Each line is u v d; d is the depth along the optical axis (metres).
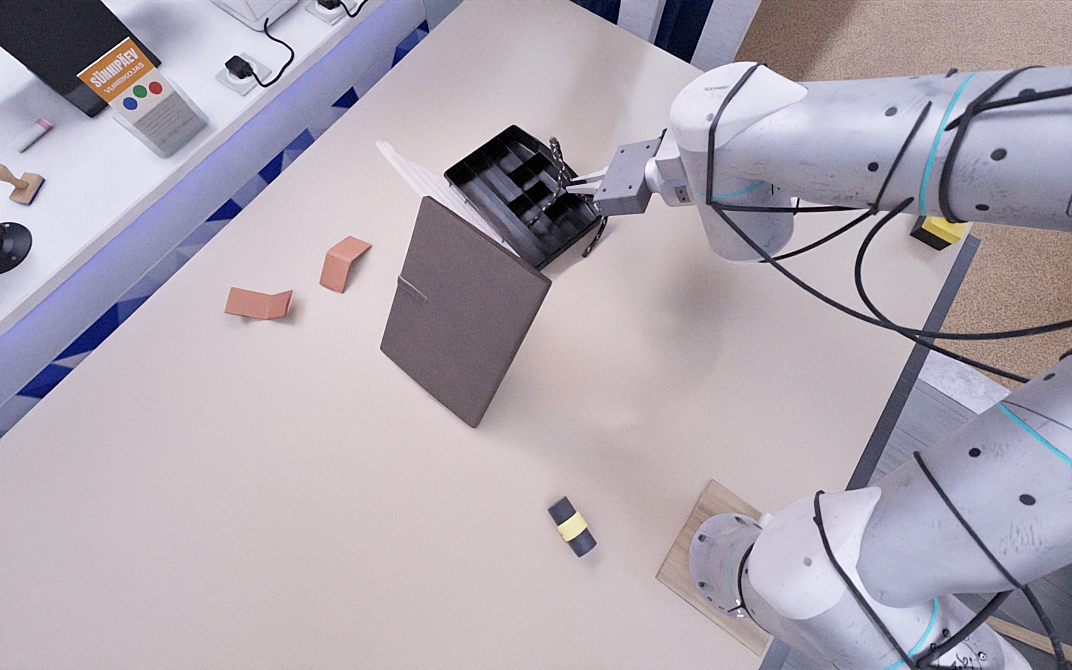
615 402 0.857
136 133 0.927
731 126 0.425
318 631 0.740
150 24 1.016
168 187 0.913
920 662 0.358
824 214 0.986
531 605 0.754
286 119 1.099
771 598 0.412
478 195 0.988
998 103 0.292
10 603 0.747
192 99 0.954
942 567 0.344
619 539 0.786
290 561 0.770
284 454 0.822
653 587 0.764
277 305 0.886
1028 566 0.322
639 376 0.873
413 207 0.980
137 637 0.734
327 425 0.839
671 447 0.834
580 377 0.871
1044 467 0.309
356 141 1.030
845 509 0.400
